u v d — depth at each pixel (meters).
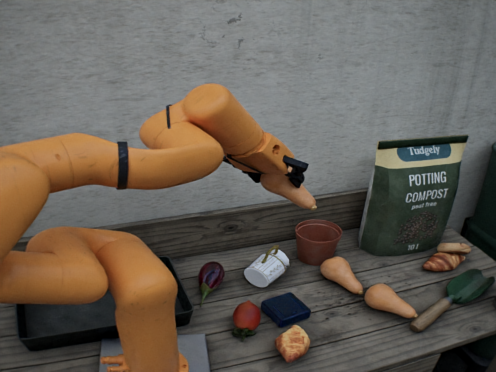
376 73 1.225
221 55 1.074
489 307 1.159
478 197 1.619
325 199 1.366
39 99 0.998
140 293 0.762
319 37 1.123
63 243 0.757
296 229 1.308
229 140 0.816
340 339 1.071
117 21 0.962
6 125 1.003
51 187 0.661
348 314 1.142
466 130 1.433
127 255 0.808
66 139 0.673
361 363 1.006
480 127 1.445
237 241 1.348
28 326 1.063
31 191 0.577
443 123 1.388
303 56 1.137
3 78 0.948
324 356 1.024
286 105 1.196
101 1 0.929
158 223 1.234
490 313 1.140
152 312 0.795
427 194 1.252
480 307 1.160
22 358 0.981
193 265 1.293
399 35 1.184
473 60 1.299
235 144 0.828
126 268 0.784
